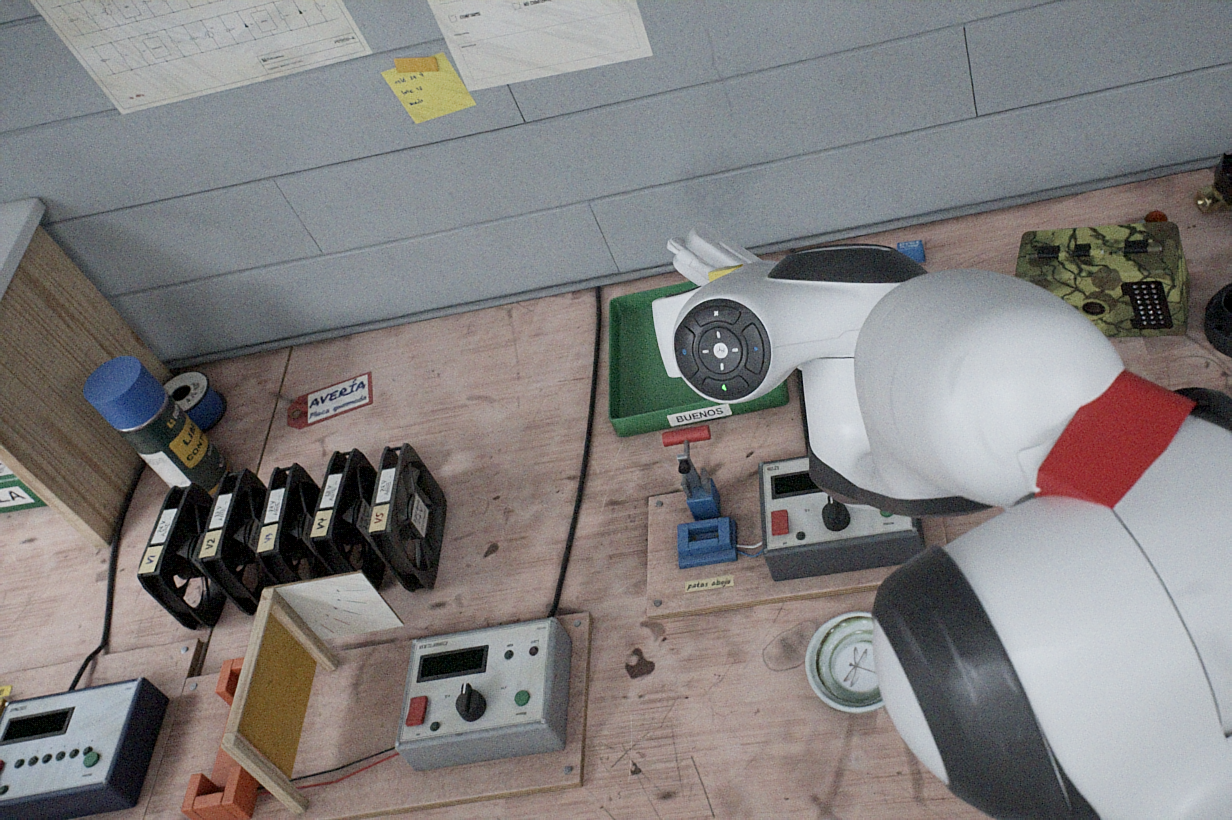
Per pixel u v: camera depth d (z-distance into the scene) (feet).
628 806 4.094
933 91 4.940
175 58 4.862
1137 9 4.697
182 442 5.222
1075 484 1.837
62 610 5.251
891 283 2.979
